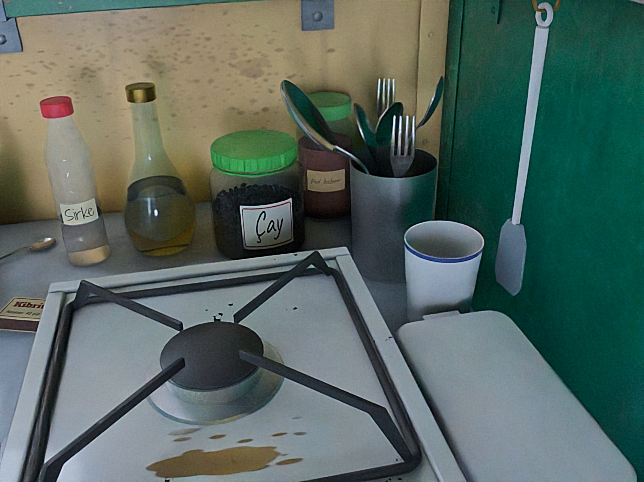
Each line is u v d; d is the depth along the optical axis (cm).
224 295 56.0
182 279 58.5
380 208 64.4
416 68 86.1
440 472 37.9
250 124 85.0
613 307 56.5
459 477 37.5
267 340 50.3
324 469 38.9
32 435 41.6
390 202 63.8
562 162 61.8
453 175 88.9
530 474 39.6
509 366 48.7
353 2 80.2
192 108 82.3
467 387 46.8
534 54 47.2
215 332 47.3
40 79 76.6
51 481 35.4
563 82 59.9
